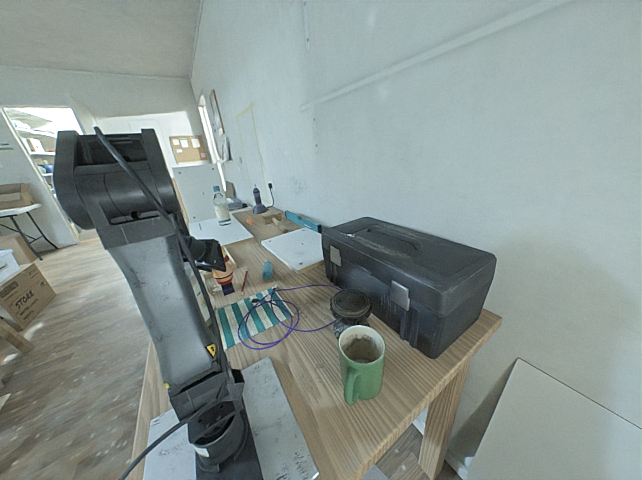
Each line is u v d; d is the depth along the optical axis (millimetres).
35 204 3150
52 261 2992
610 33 312
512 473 556
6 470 922
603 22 314
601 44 320
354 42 683
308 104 984
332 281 687
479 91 453
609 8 308
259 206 1560
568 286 419
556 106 371
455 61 474
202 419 289
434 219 615
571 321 429
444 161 549
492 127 451
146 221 217
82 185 194
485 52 429
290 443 313
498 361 572
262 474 285
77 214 196
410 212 677
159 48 2682
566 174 382
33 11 1901
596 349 411
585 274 396
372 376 346
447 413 630
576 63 343
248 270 818
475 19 428
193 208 1403
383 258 469
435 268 411
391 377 404
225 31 1643
